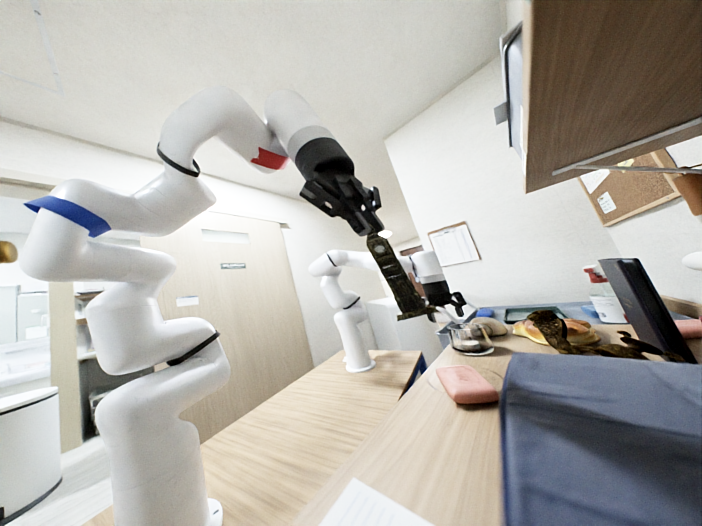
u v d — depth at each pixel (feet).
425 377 1.188
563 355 0.691
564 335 1.196
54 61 2.537
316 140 0.829
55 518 3.045
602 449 0.345
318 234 7.308
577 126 0.843
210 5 2.297
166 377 1.022
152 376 1.011
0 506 3.147
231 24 2.478
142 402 0.886
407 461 0.656
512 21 2.691
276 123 0.906
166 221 1.107
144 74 2.833
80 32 2.340
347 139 4.680
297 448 1.409
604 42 0.517
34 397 3.695
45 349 5.977
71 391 5.044
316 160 0.820
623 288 1.042
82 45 2.448
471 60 3.370
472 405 0.875
